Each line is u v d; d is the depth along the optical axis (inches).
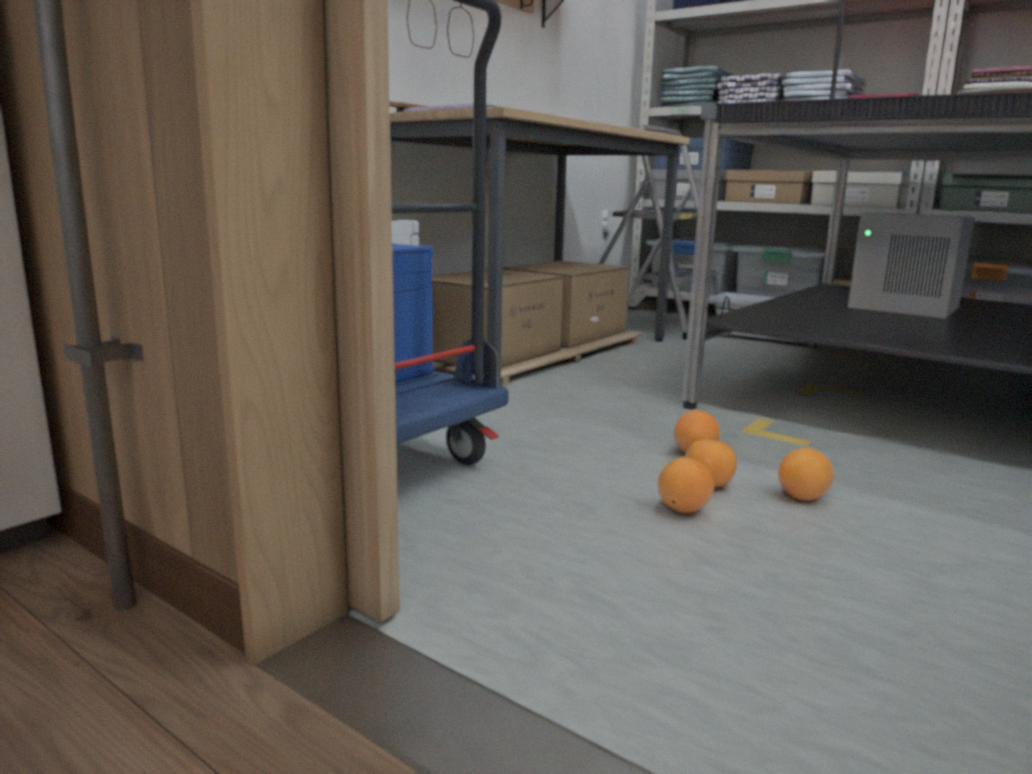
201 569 35.87
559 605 39.96
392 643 36.10
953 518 51.98
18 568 41.98
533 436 67.12
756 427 71.28
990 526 50.80
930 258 82.47
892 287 85.48
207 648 35.36
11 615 37.42
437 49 92.20
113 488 36.60
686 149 122.89
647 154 105.80
